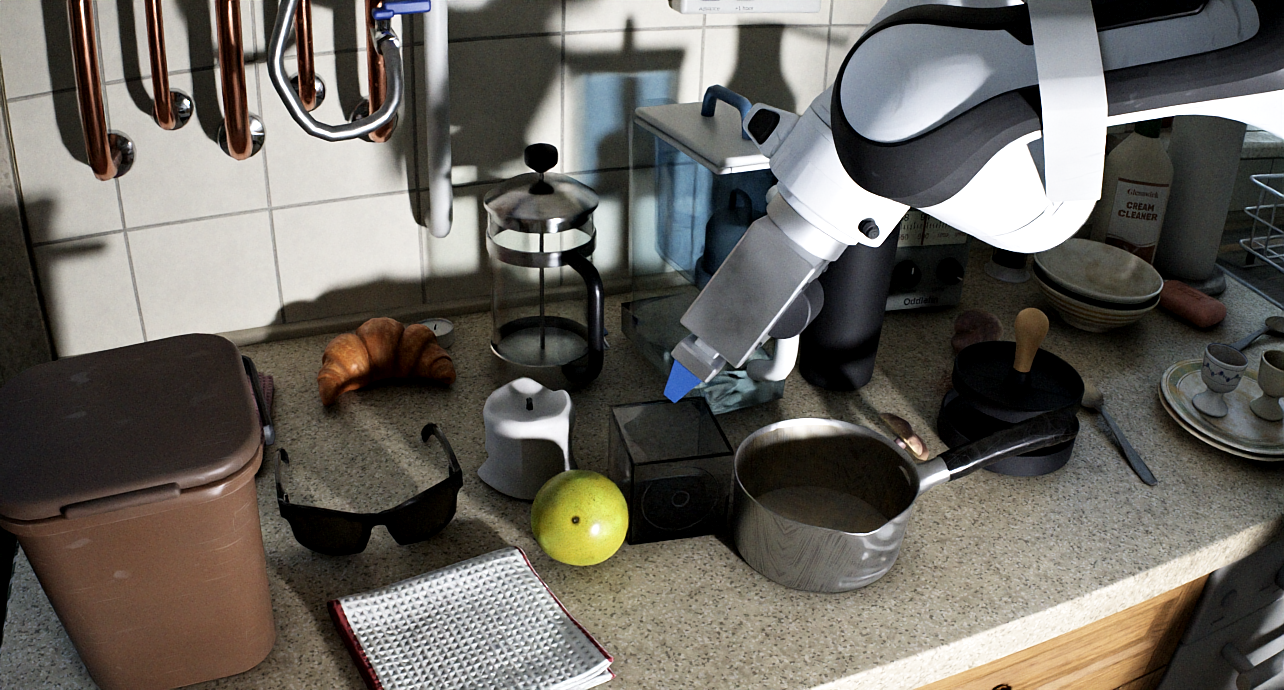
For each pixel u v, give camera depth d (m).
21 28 0.796
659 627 0.702
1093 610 0.742
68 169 0.877
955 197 0.485
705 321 0.647
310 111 0.935
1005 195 0.492
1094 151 0.449
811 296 0.654
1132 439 0.916
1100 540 0.786
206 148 0.921
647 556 0.767
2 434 0.552
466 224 1.056
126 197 0.912
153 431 0.566
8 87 0.816
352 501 0.809
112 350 0.645
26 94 0.827
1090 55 0.408
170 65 0.870
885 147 0.468
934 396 0.976
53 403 0.585
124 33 0.838
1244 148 1.339
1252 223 1.465
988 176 0.473
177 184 0.926
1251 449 0.861
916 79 0.455
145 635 0.584
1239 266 1.314
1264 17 0.362
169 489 0.527
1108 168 1.152
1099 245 1.167
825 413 0.946
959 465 0.769
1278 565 0.890
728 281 0.635
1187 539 0.783
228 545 0.580
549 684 0.641
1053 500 0.833
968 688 0.775
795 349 0.851
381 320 0.962
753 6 1.008
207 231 0.960
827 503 0.822
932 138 0.453
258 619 0.629
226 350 0.651
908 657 0.677
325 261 1.020
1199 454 0.894
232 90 0.822
